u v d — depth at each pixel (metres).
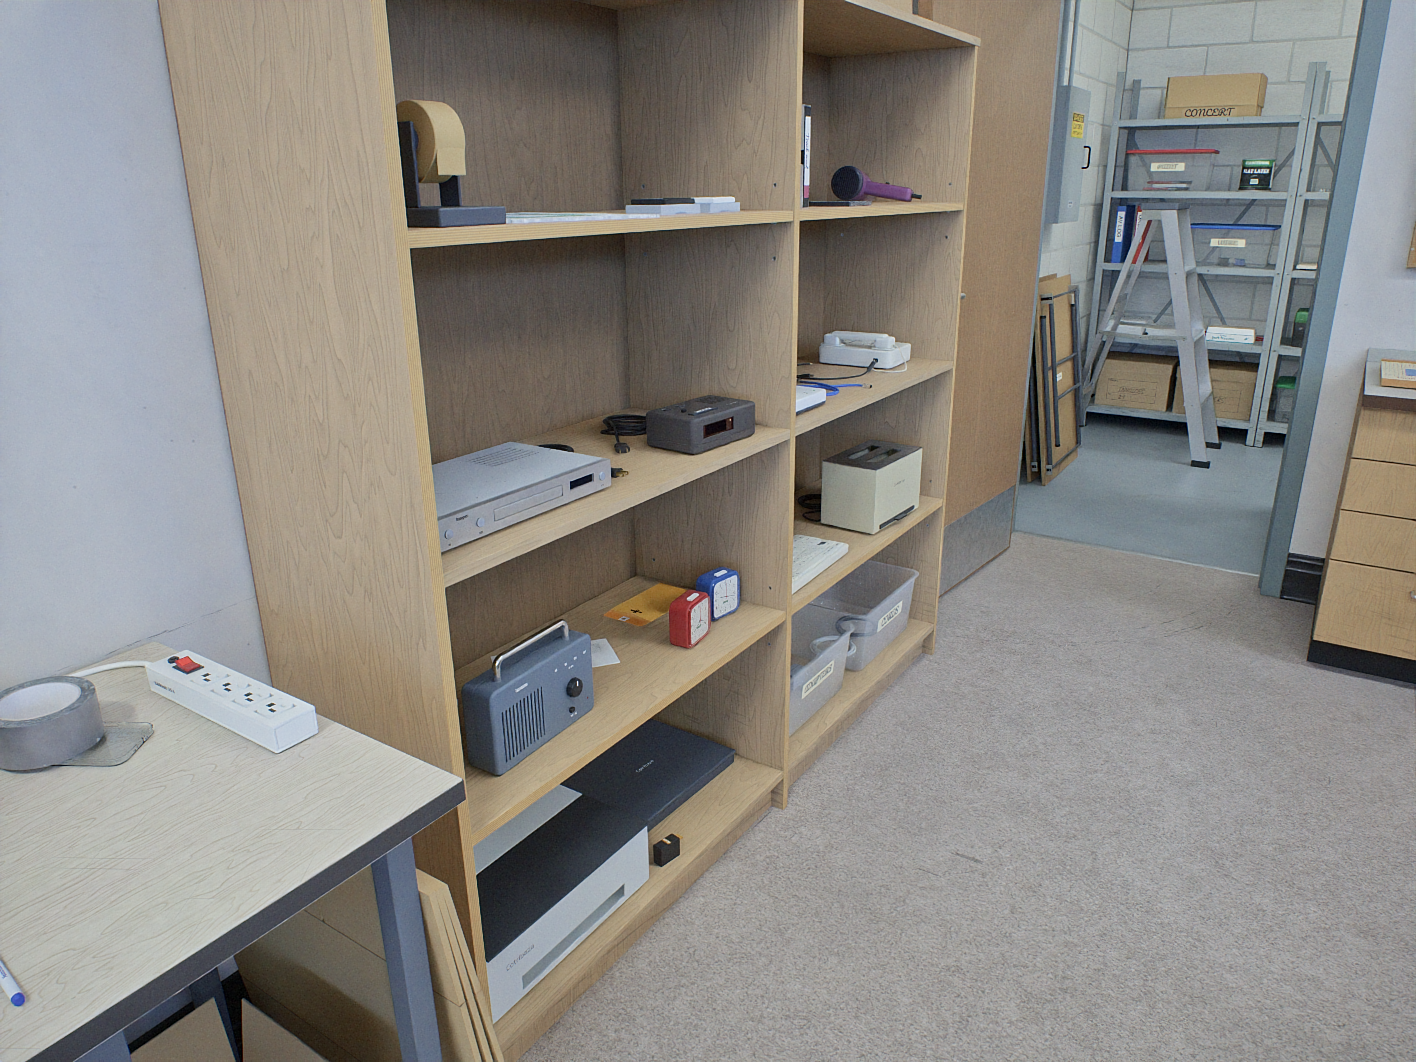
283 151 1.098
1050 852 2.000
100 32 1.116
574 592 2.018
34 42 1.062
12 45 1.045
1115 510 4.089
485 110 1.598
